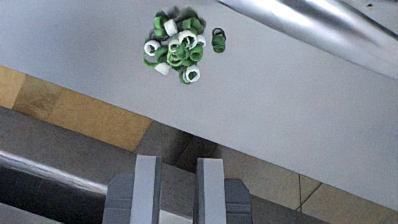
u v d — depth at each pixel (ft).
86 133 3.165
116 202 0.606
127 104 0.993
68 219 1.317
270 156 1.036
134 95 0.979
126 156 1.302
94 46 0.922
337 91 0.927
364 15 0.765
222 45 0.879
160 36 0.893
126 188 0.621
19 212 1.234
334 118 0.964
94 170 1.257
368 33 0.767
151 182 0.605
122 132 3.134
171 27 0.857
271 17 0.795
